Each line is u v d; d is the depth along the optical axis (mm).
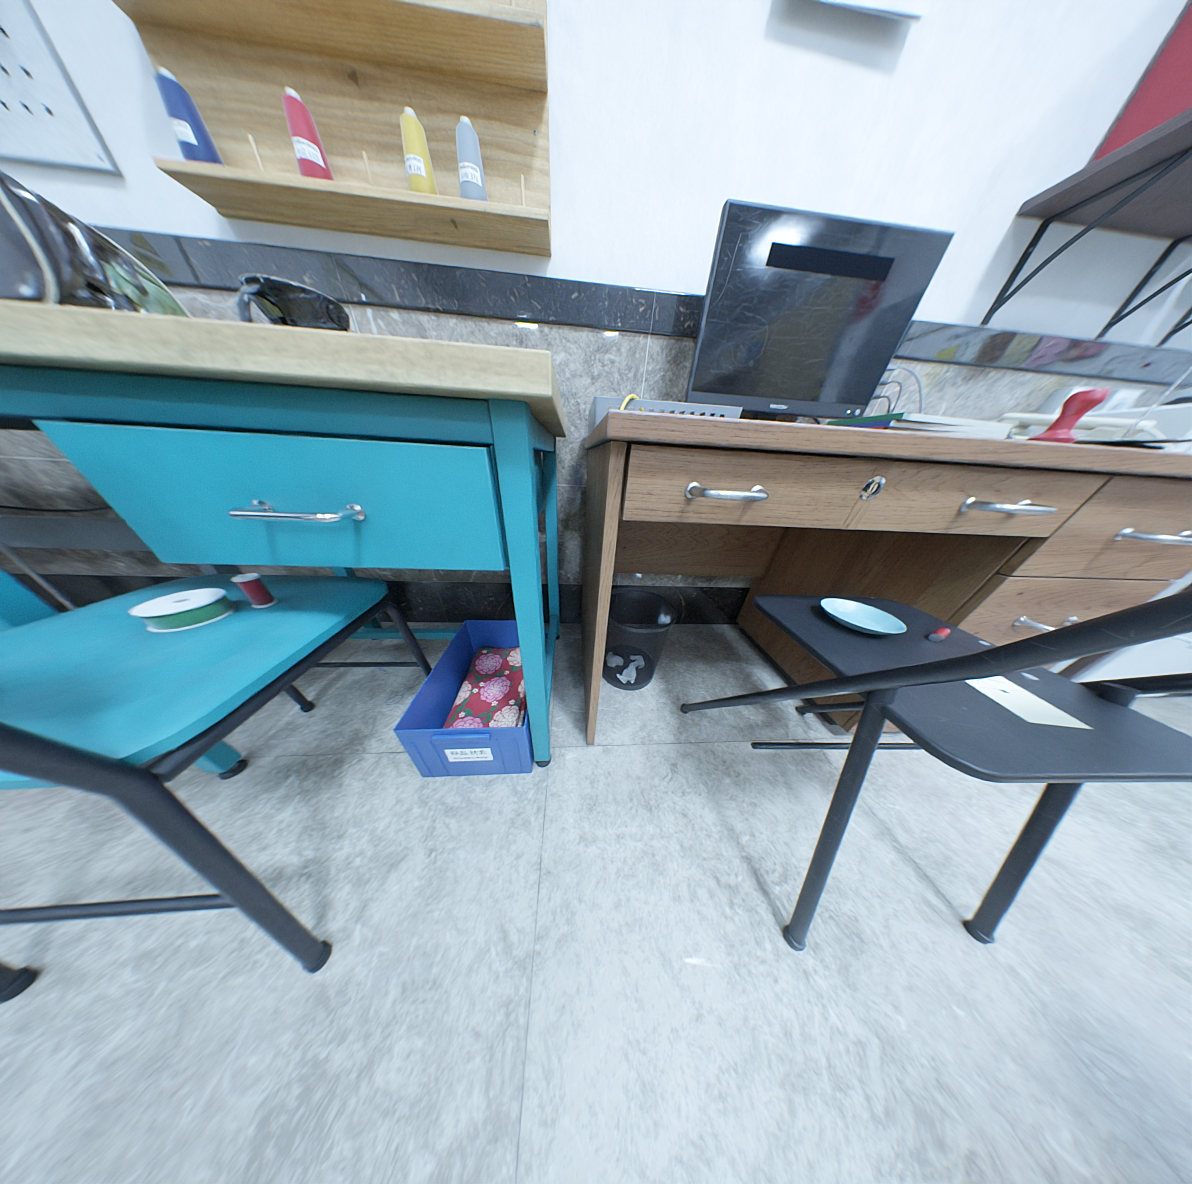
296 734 680
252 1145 283
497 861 490
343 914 425
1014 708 311
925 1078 334
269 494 274
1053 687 348
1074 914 468
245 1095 305
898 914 457
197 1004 352
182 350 200
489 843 511
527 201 568
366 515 292
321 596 449
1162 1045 362
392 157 530
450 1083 316
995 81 532
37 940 389
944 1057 347
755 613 1087
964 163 585
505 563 349
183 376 234
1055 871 519
